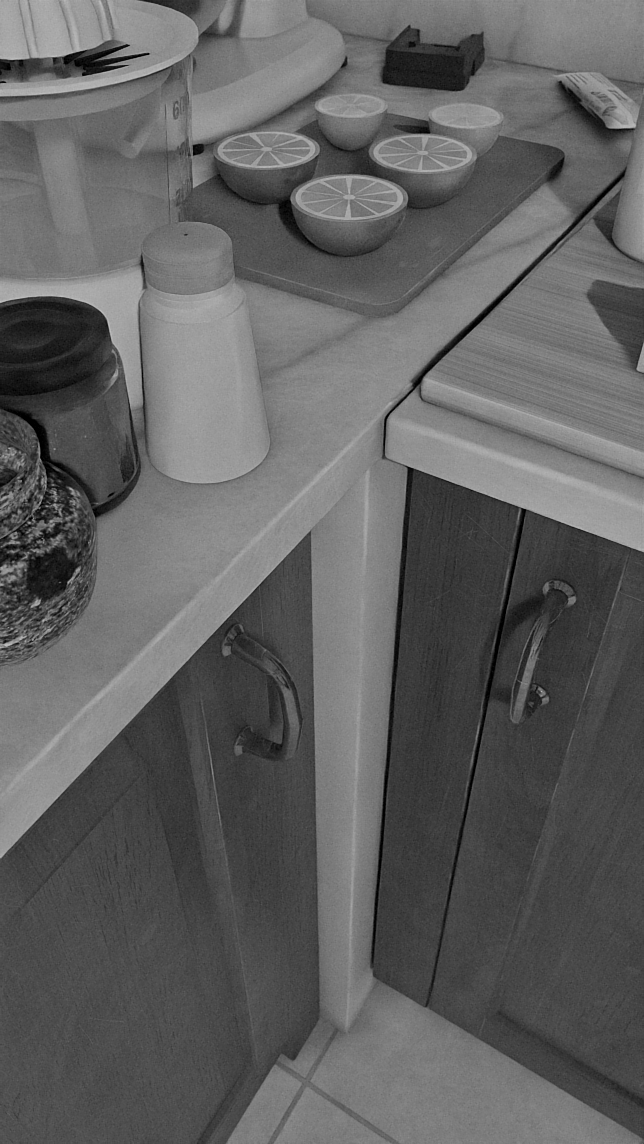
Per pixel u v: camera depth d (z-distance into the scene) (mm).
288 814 738
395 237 617
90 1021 554
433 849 815
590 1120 1052
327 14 989
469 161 621
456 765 717
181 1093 758
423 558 595
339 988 1035
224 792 598
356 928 938
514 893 787
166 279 385
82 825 464
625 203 566
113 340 448
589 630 556
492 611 591
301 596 598
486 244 630
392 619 657
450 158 625
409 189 617
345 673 650
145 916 566
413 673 675
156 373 414
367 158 717
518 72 899
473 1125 1048
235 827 638
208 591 396
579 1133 1043
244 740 582
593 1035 869
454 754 710
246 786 627
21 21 380
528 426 464
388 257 596
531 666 539
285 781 703
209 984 725
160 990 633
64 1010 519
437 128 684
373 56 936
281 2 860
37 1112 537
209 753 557
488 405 470
